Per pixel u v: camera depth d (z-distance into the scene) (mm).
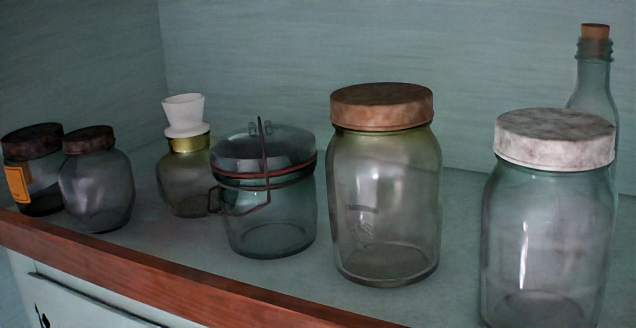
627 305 415
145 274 469
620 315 405
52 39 660
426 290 453
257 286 436
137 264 474
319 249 520
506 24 590
